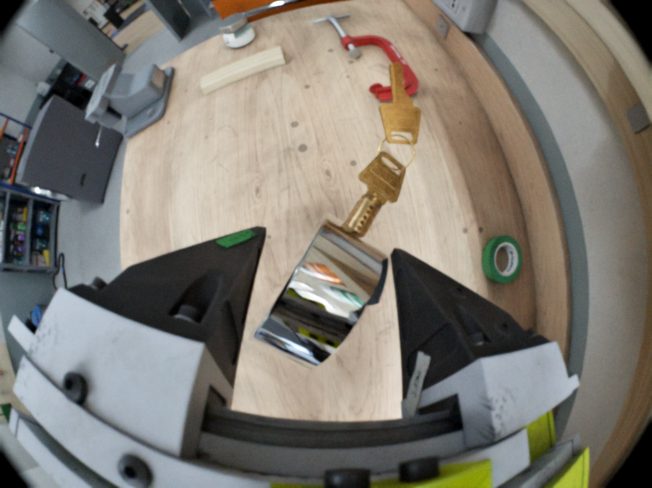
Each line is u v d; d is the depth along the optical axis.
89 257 1.513
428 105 0.288
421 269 0.083
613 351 0.075
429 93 0.289
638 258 0.057
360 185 0.291
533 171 0.207
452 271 0.264
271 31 0.349
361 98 0.303
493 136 0.268
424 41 0.299
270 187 0.309
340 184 0.295
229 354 0.056
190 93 0.358
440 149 0.280
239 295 0.060
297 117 0.314
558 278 0.185
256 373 0.287
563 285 0.175
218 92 0.345
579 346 0.139
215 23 1.600
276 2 0.386
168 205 0.334
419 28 0.304
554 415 0.142
